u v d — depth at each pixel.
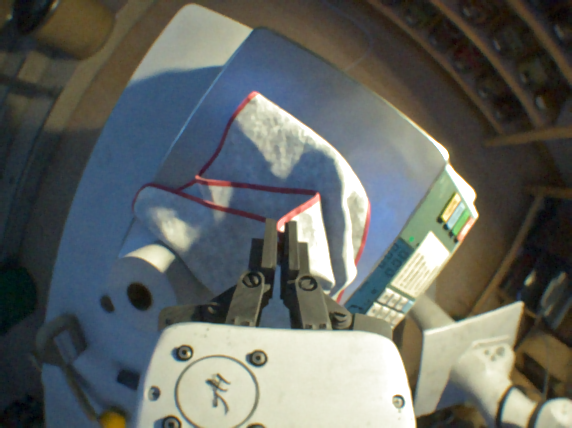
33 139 1.038
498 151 1.085
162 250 0.206
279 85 0.211
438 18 0.852
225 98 0.216
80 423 0.506
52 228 1.306
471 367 0.496
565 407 0.207
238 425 0.059
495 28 0.614
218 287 0.218
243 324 0.098
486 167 1.104
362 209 0.216
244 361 0.078
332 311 0.113
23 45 0.775
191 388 0.068
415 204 0.220
